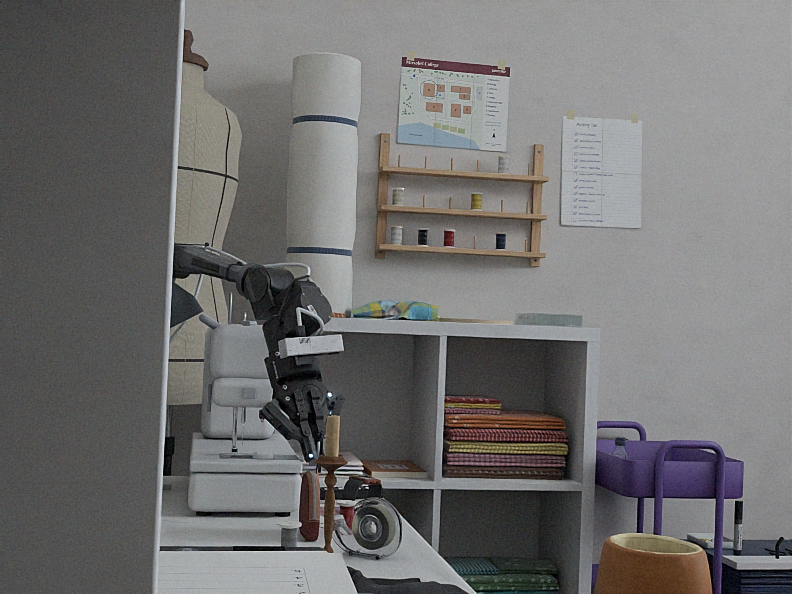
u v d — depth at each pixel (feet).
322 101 8.011
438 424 7.730
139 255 1.080
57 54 1.070
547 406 8.772
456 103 8.869
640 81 9.162
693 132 9.237
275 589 1.916
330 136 8.005
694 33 9.257
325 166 7.995
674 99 9.213
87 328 1.070
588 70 9.081
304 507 4.881
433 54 8.848
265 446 6.028
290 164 8.138
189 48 7.632
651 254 9.147
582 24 9.080
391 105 8.777
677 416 9.159
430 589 3.745
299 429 5.005
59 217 1.068
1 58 1.061
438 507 7.718
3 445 1.054
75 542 1.064
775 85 9.381
